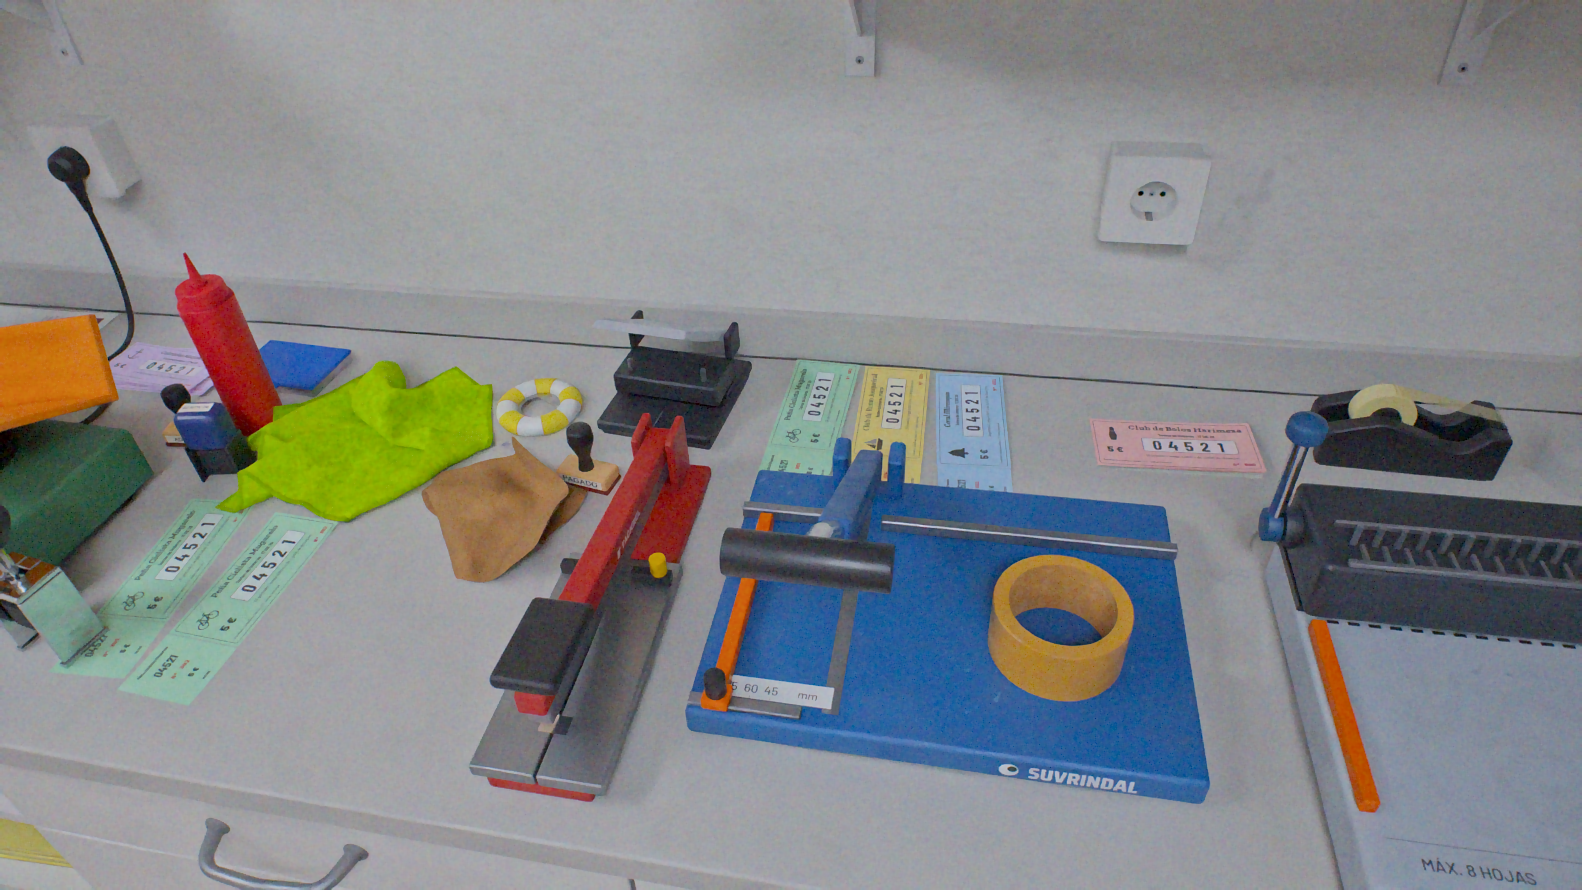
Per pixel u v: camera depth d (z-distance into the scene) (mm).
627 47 941
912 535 839
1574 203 856
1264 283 958
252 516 956
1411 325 954
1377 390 895
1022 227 973
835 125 947
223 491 988
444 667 800
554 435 1029
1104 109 888
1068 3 840
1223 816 663
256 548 920
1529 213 869
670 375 1015
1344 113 849
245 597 872
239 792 725
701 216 1037
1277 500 728
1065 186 939
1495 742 639
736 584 807
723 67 934
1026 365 1054
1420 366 964
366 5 968
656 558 802
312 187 1115
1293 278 949
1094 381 1065
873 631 761
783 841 668
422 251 1139
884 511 863
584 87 975
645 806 694
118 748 756
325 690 789
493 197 1075
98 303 1279
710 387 995
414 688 785
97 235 1225
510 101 1000
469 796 708
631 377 1018
